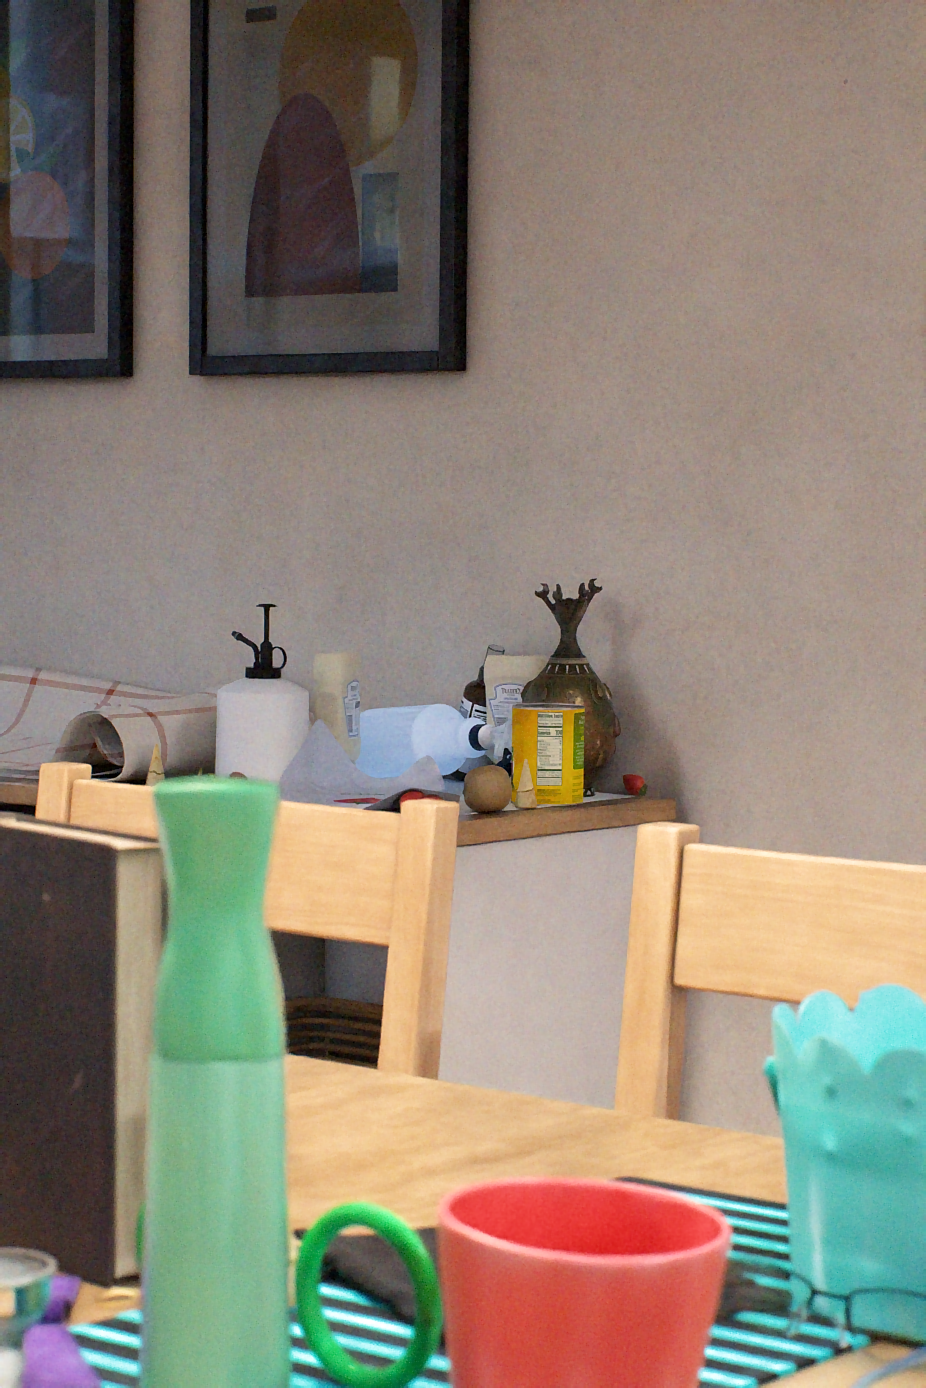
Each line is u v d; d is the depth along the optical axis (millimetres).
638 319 3431
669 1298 1104
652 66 3404
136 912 1424
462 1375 1130
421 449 3639
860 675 3266
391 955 2114
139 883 1424
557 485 3513
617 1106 1983
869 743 3263
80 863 1425
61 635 4044
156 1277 1193
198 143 3814
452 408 3607
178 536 3900
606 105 3447
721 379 3364
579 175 3475
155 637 3934
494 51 3545
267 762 3378
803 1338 1341
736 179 3340
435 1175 1662
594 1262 1092
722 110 3348
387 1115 1819
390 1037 2109
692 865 1966
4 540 4107
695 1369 1131
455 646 3619
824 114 3266
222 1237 1183
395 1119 1808
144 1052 1430
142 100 3908
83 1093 1429
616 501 3461
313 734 3417
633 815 3348
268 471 3797
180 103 3866
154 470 3923
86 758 3555
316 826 2177
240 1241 1185
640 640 3448
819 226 3275
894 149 3213
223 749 3396
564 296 3495
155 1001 1195
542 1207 1193
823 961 1902
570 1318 1097
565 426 3502
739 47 3330
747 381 3342
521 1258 1097
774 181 3309
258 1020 1186
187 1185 1183
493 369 3565
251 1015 1184
